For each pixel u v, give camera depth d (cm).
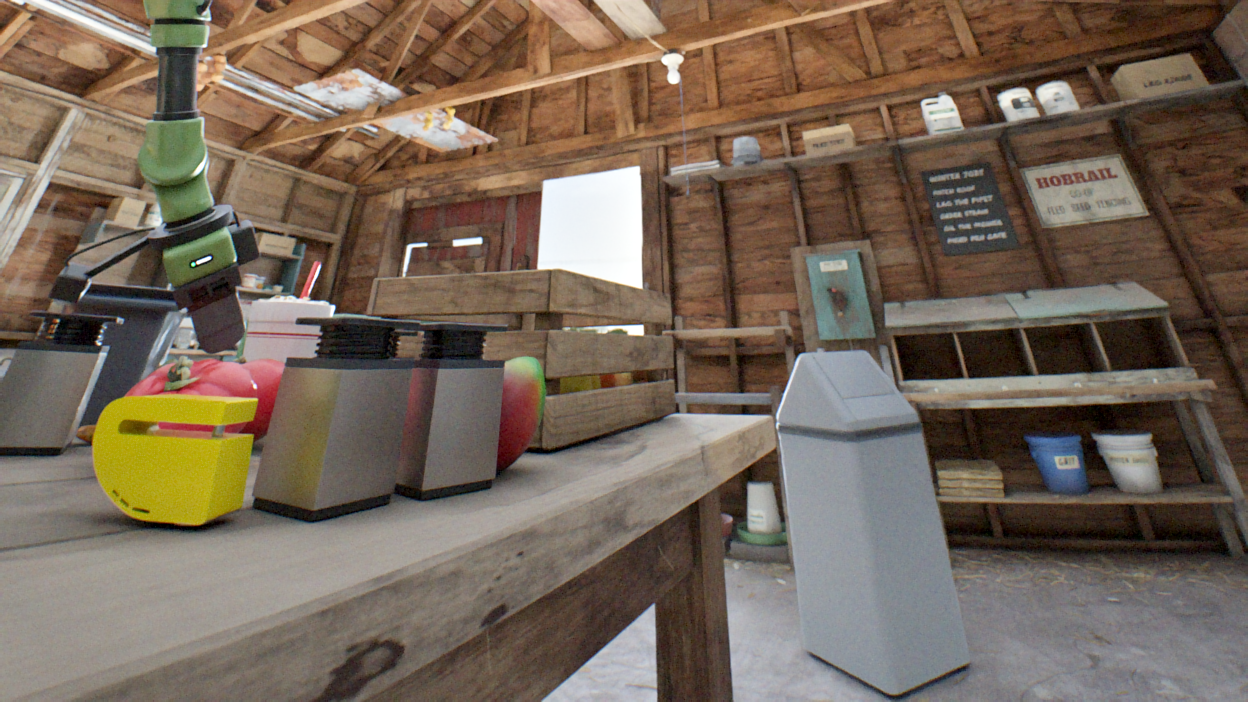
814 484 168.4
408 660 21.0
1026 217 293.2
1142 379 211.9
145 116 394.0
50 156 333.0
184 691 14.7
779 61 412.7
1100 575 190.1
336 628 19.0
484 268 440.5
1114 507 222.8
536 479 39.4
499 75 350.4
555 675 36.4
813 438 173.7
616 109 438.2
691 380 328.4
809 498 168.6
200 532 25.4
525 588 27.7
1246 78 268.0
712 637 54.9
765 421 72.1
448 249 468.5
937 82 343.9
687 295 355.7
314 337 61.4
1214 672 124.6
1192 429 214.7
